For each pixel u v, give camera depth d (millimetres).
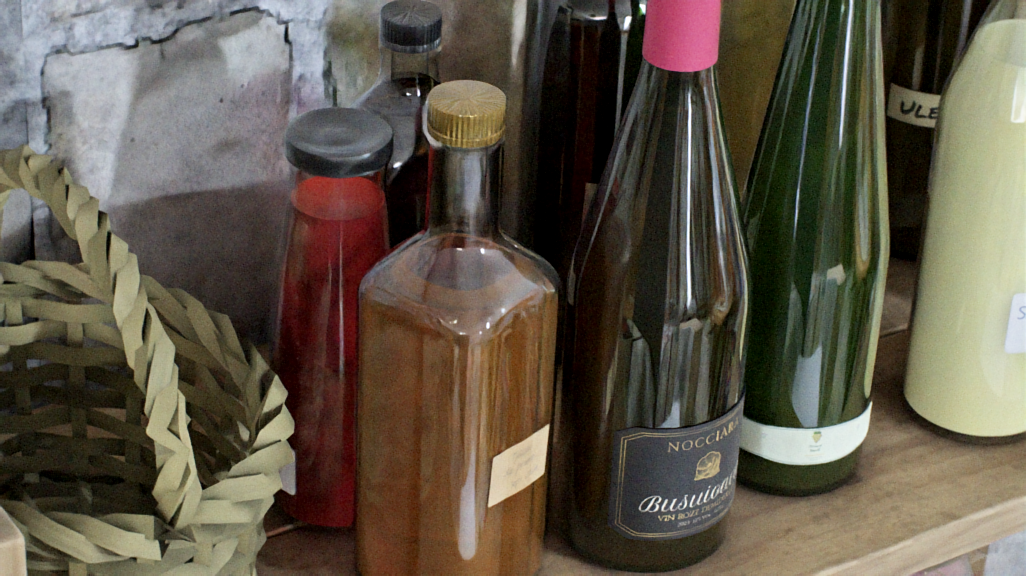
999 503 1286
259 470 1101
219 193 1341
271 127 1340
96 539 1060
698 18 1110
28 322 1322
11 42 1236
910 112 1427
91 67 1268
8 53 1238
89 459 1257
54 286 1220
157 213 1326
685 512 1210
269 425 1122
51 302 1224
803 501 1281
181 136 1312
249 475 1098
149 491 1247
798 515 1272
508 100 1414
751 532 1259
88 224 1070
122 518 1066
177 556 1087
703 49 1119
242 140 1334
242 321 1389
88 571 1080
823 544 1253
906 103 1426
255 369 1159
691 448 1192
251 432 1136
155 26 1277
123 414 1320
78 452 1251
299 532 1244
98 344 1345
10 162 1120
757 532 1259
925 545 1266
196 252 1350
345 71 1348
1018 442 1330
